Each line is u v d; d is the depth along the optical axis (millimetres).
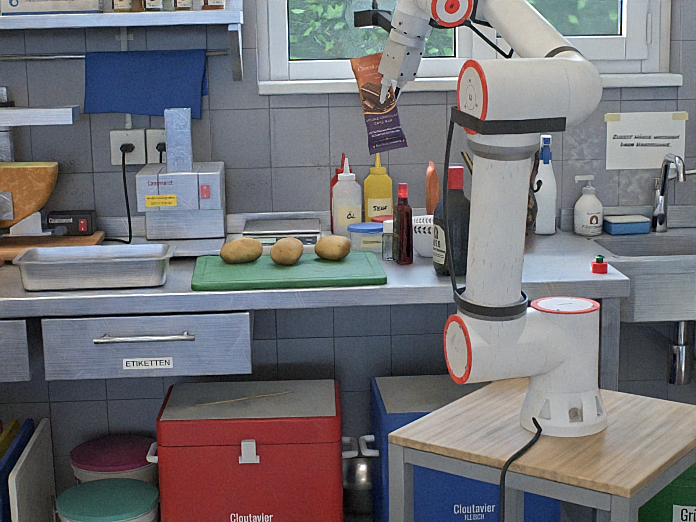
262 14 3070
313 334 3149
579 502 1823
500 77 1796
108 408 3154
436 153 3076
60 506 2608
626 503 1773
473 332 1934
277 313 3132
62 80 2984
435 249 2498
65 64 2977
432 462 1982
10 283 2501
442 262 2478
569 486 1830
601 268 2479
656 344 3211
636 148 3103
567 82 1824
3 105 2786
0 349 2384
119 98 2931
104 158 3027
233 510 2565
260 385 2765
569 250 2740
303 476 2553
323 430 2535
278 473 2551
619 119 3086
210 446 2535
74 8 2717
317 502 2566
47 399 3139
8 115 2691
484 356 1932
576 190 3116
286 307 2397
